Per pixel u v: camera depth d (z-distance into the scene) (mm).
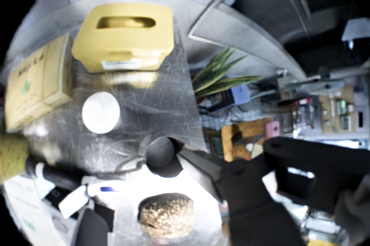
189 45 522
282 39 1477
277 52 633
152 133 160
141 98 176
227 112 1272
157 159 178
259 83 1690
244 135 657
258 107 1614
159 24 120
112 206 138
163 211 154
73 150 114
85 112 80
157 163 178
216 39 496
